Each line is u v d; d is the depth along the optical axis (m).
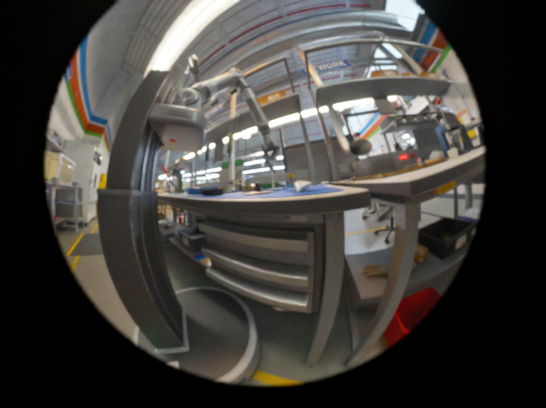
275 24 1.818
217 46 2.306
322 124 0.839
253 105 0.578
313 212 0.147
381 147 2.922
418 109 0.949
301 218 0.198
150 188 0.281
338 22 0.948
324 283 0.144
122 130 0.168
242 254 0.243
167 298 0.154
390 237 0.740
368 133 3.647
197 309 0.234
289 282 0.153
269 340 0.174
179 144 0.406
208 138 1.250
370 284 0.241
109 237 0.089
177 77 2.965
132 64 1.524
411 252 0.075
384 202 0.181
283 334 0.206
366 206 0.115
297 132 9.079
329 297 0.127
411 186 0.084
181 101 0.314
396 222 0.128
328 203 0.140
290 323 0.276
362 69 2.500
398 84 0.411
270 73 3.668
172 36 0.585
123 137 0.170
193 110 0.306
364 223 1.374
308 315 0.310
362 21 0.721
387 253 0.372
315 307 0.144
